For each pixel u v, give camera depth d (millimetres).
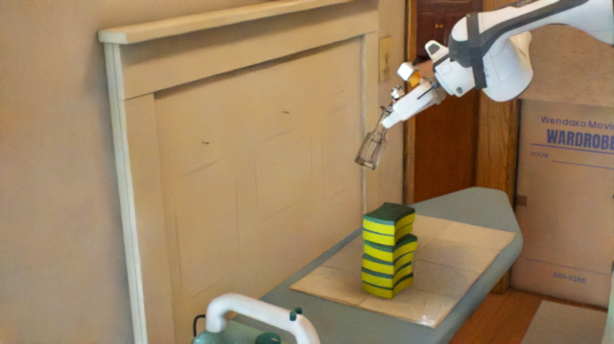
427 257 1659
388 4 2027
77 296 1210
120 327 1305
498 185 3228
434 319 1395
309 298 1495
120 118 1210
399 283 1500
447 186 3483
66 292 1189
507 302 3294
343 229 1934
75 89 1150
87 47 1160
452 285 1525
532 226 3292
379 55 2016
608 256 3155
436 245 1720
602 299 3216
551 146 3156
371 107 1952
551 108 3115
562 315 1599
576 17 1255
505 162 3185
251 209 1565
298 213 1731
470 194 2046
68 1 1117
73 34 1133
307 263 1797
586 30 1270
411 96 1432
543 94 3050
